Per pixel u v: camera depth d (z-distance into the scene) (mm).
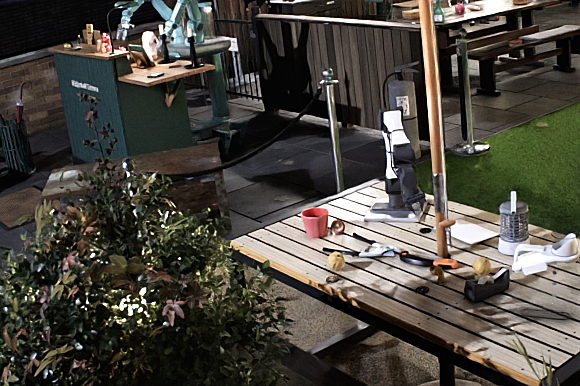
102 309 2096
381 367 3614
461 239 2990
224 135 6749
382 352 3734
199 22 6460
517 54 9047
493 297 2569
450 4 11479
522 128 6720
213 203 5416
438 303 2583
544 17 12044
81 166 5646
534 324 2373
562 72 8488
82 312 1973
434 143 2737
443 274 2687
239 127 7007
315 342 3897
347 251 3000
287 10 9780
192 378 2089
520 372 2148
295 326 4069
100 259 2228
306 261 3018
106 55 5930
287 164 6529
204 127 6904
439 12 7675
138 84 5720
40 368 1836
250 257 3186
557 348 2232
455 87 8060
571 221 4848
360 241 3119
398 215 3274
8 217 6136
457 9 8141
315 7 9879
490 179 5674
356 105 7087
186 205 5444
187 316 2036
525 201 5243
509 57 9154
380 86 6745
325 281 2836
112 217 2185
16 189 6845
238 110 8440
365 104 6974
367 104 6953
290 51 7606
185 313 1992
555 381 2078
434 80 2660
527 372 2142
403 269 2847
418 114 6479
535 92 7798
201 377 1967
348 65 6993
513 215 2779
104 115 6313
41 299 1930
